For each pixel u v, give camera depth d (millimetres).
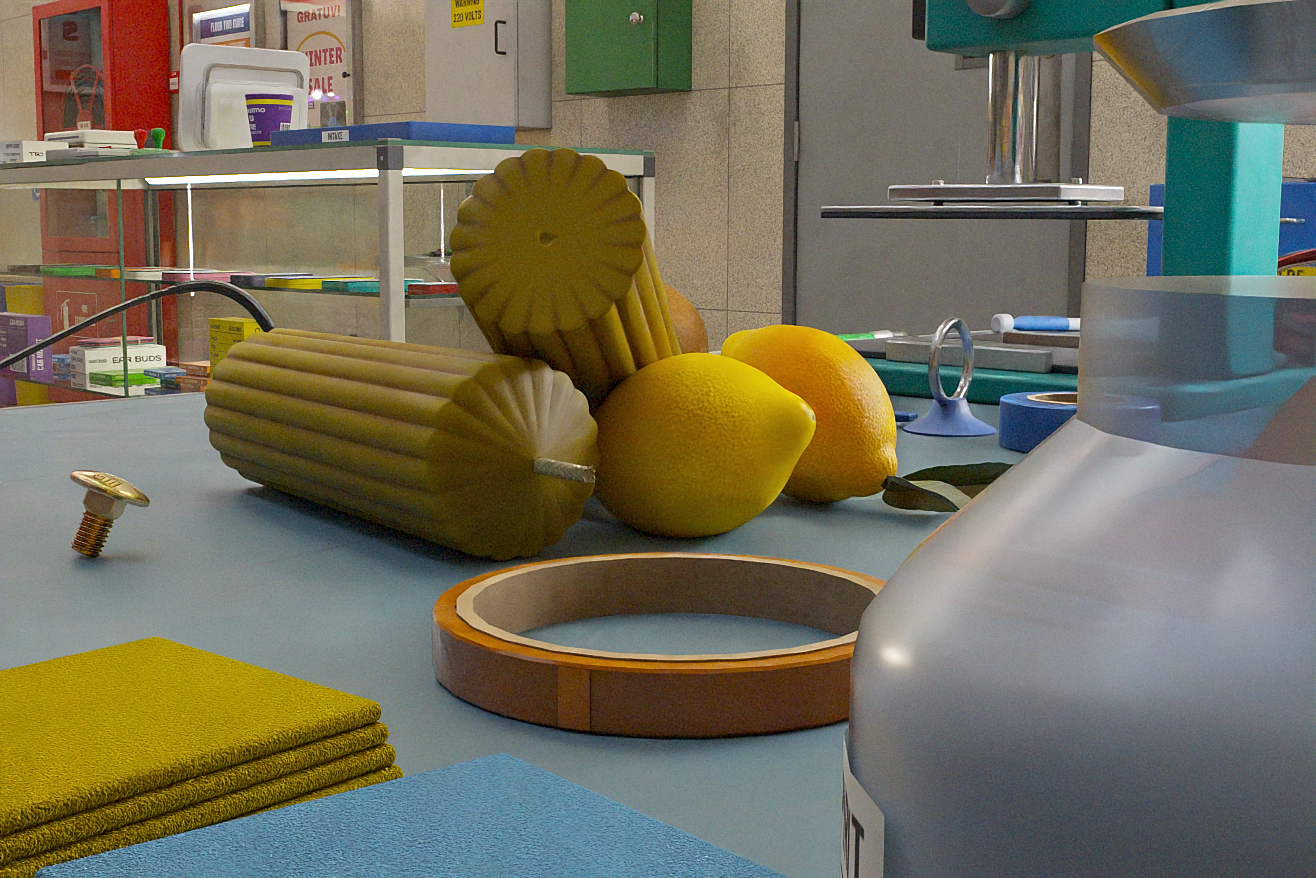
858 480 449
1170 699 71
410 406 378
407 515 387
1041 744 74
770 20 4162
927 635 85
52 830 189
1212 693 70
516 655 259
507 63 4707
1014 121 774
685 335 758
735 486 397
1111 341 87
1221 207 681
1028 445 565
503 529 377
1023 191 744
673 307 760
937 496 424
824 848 208
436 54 4947
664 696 251
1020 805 75
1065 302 3619
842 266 4071
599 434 410
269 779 214
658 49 4282
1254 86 80
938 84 3811
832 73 4037
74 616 328
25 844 186
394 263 2146
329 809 186
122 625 321
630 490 404
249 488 486
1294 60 77
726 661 255
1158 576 76
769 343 458
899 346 774
